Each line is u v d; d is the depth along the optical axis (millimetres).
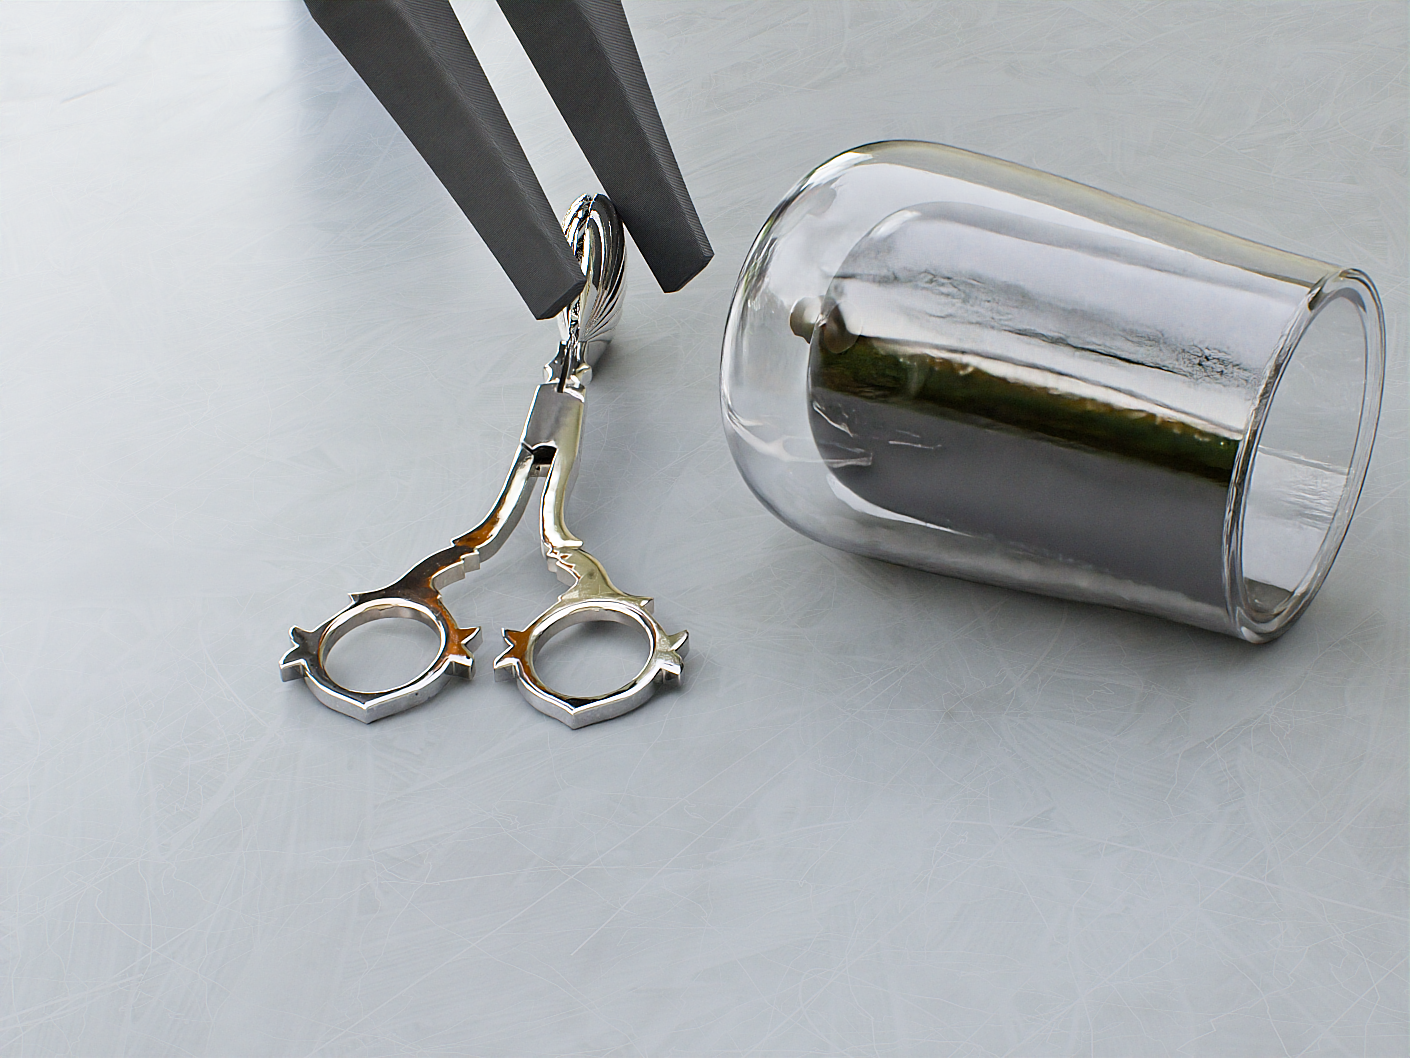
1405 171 962
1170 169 969
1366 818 640
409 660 709
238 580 746
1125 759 663
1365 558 740
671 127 1014
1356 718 675
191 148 1010
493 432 814
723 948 606
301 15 1129
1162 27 1090
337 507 778
